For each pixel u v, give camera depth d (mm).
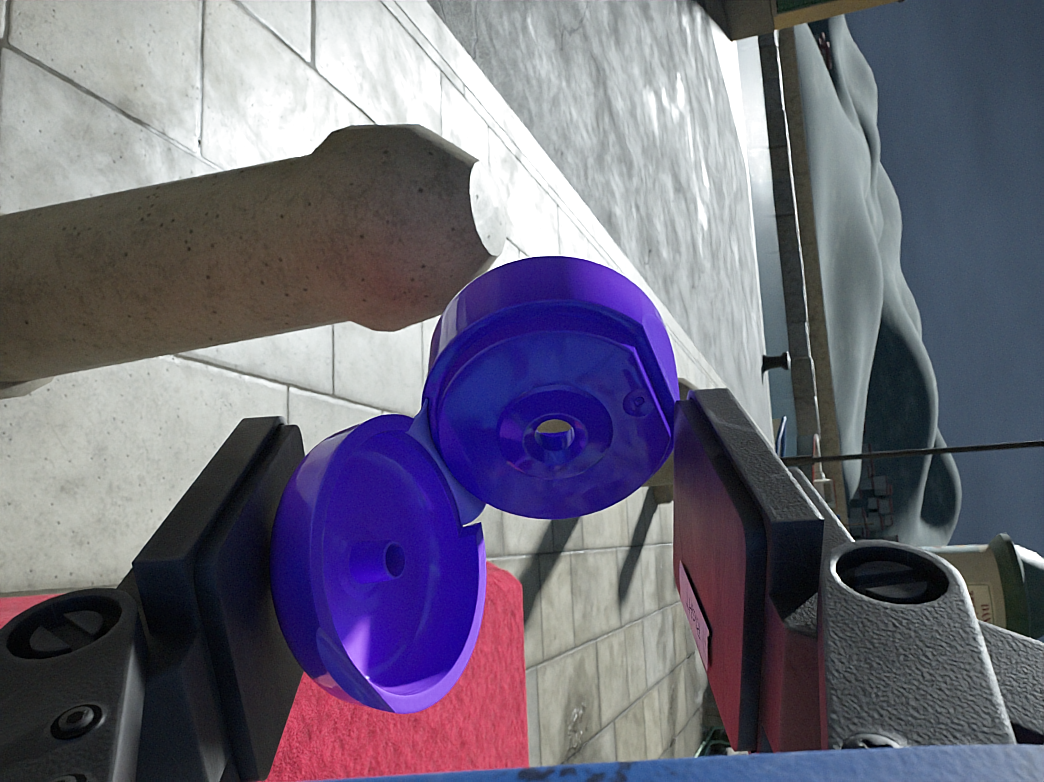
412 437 119
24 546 1217
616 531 4469
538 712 3109
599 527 4159
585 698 3665
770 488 86
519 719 808
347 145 844
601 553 4146
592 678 3793
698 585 108
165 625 82
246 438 107
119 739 61
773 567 82
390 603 117
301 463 103
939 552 7830
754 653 87
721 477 92
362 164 826
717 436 100
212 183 918
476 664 730
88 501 1329
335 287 849
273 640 99
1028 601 7284
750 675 88
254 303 909
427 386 117
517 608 831
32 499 1237
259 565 96
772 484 87
